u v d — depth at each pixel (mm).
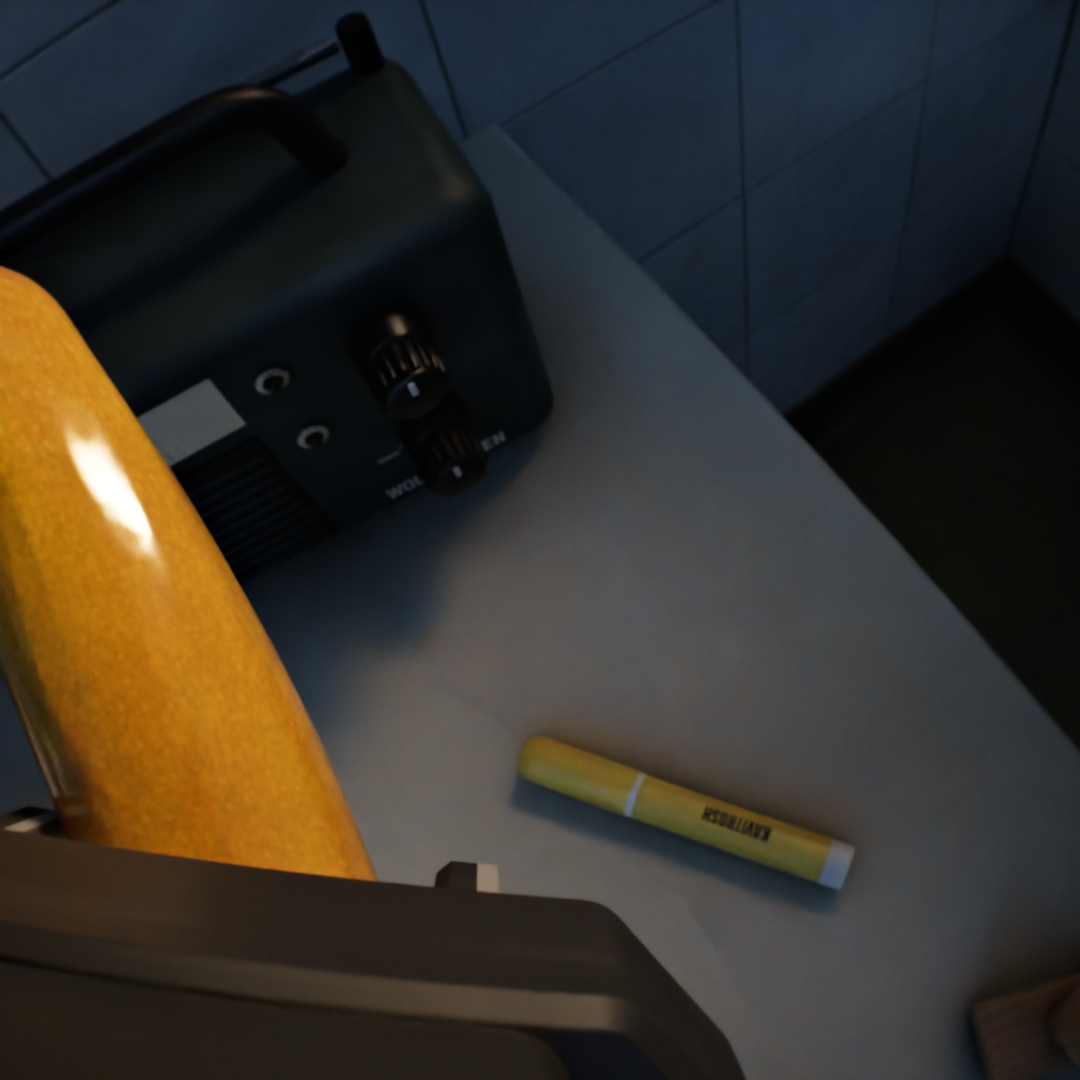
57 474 150
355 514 436
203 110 300
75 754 140
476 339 378
